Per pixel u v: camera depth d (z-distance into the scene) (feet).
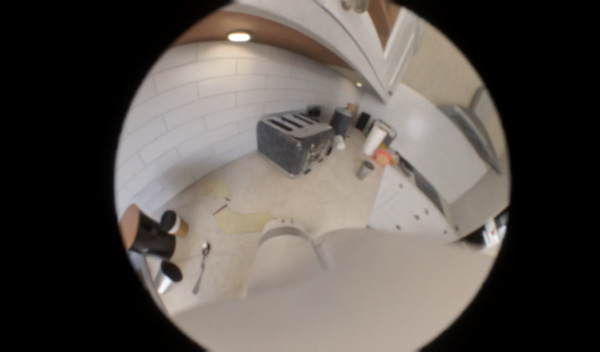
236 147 1.422
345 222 1.355
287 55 0.918
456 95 1.220
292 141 1.144
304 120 1.624
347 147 2.683
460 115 1.135
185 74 0.312
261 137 1.366
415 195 2.696
